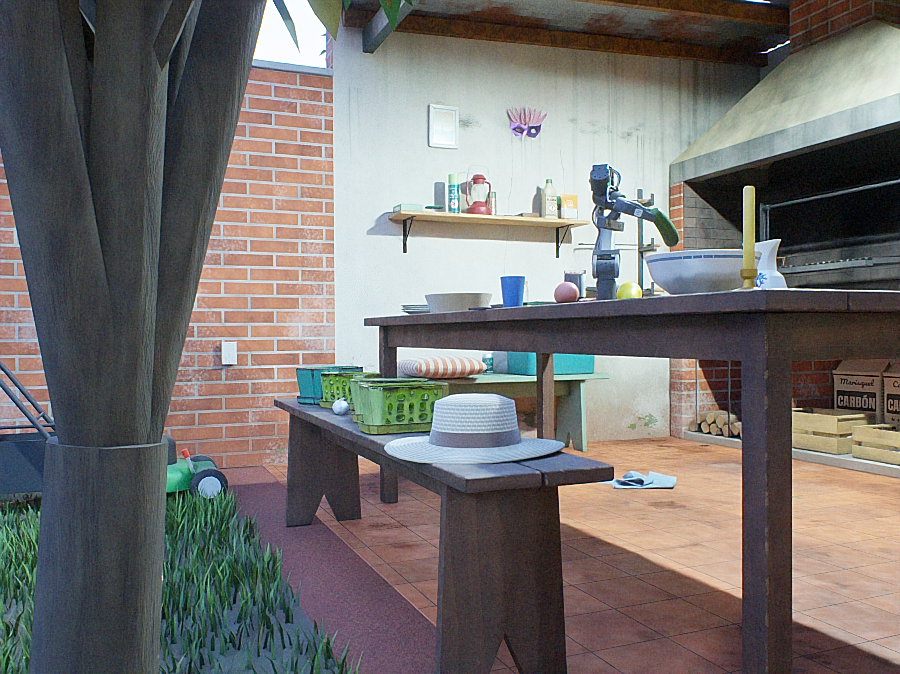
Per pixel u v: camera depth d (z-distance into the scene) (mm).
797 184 4967
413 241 4447
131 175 501
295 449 2817
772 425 1290
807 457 4110
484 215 4376
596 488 3453
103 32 492
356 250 4318
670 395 5153
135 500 518
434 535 2670
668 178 5134
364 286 4337
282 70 4144
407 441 1655
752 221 1400
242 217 4079
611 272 2493
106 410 511
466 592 1480
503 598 1510
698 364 5066
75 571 504
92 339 499
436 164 4498
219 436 4042
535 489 1536
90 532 505
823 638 1751
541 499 1541
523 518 1526
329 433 2733
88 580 504
